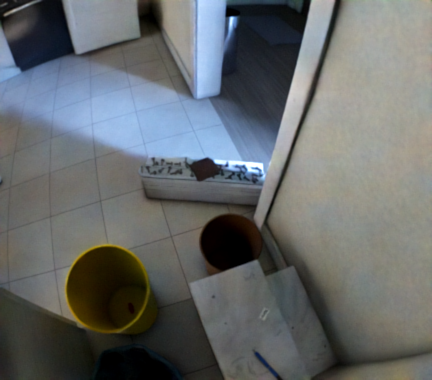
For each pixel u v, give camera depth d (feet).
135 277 3.530
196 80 5.572
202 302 2.175
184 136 5.340
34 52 6.306
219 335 2.036
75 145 5.132
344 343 2.659
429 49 1.028
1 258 3.750
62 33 6.306
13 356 1.493
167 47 7.235
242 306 2.172
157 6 7.430
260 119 5.709
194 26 4.498
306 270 3.230
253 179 4.192
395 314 1.804
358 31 1.464
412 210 1.508
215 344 1.995
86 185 4.643
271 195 3.540
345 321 2.576
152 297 3.050
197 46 4.860
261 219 4.117
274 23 8.568
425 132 1.261
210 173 4.180
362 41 1.471
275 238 3.931
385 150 1.624
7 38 5.447
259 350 1.979
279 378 1.826
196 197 4.500
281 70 6.822
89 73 6.517
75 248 4.011
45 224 4.181
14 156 4.940
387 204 1.731
